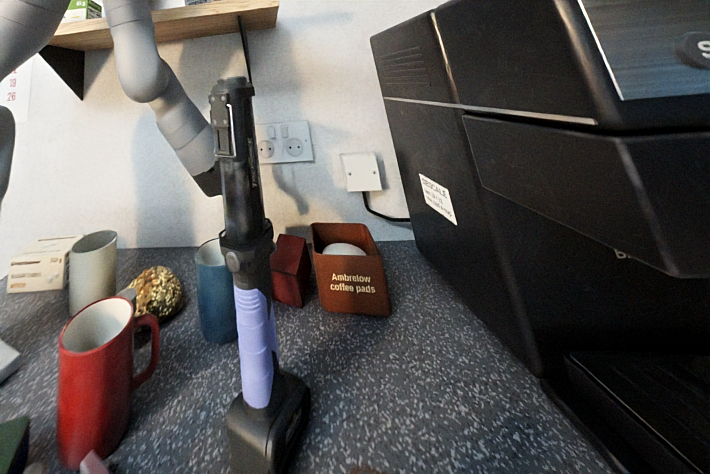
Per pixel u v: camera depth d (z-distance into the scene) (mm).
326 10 676
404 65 461
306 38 668
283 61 663
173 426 278
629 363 256
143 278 448
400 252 510
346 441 253
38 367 355
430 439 249
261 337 257
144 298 414
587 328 283
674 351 270
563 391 265
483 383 288
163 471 245
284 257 442
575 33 210
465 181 349
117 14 409
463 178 352
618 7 207
